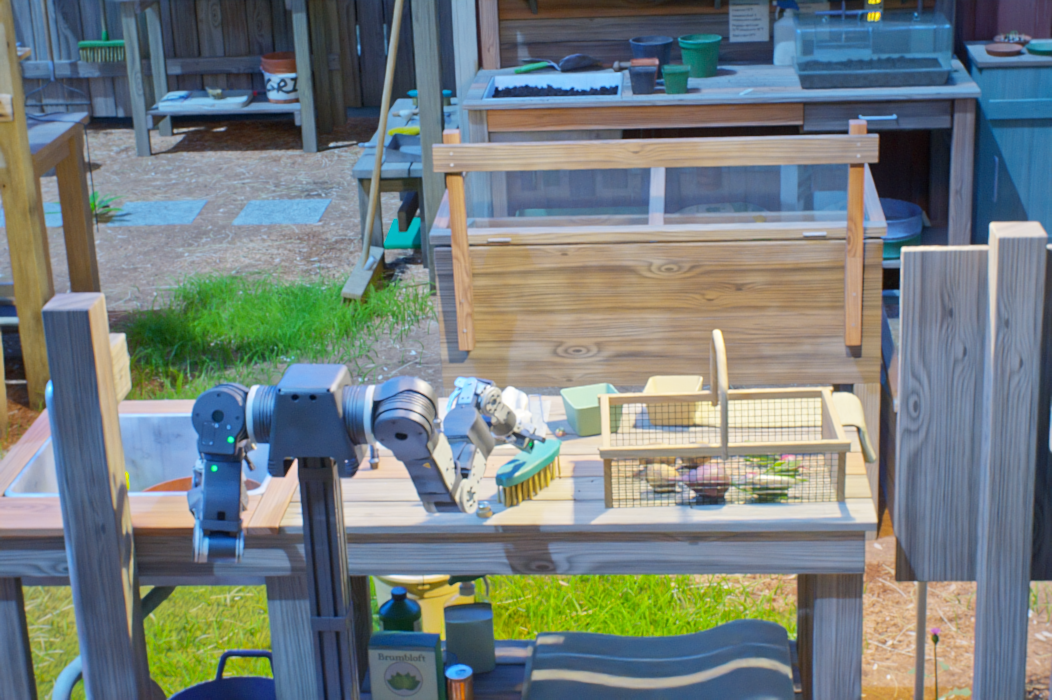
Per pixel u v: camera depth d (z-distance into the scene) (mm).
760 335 5064
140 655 3525
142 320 7043
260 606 4959
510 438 3450
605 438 3464
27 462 3808
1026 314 3379
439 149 4822
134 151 9972
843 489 3453
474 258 5053
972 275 3456
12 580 3583
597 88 7082
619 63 7134
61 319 3270
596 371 5133
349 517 3492
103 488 3371
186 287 7537
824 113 6639
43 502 3614
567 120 6716
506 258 5046
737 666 3926
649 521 3422
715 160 4778
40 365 6399
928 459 3581
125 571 3440
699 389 3858
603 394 3674
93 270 7030
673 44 7216
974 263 3448
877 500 5198
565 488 3575
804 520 3399
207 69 10268
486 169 4830
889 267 6843
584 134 6773
